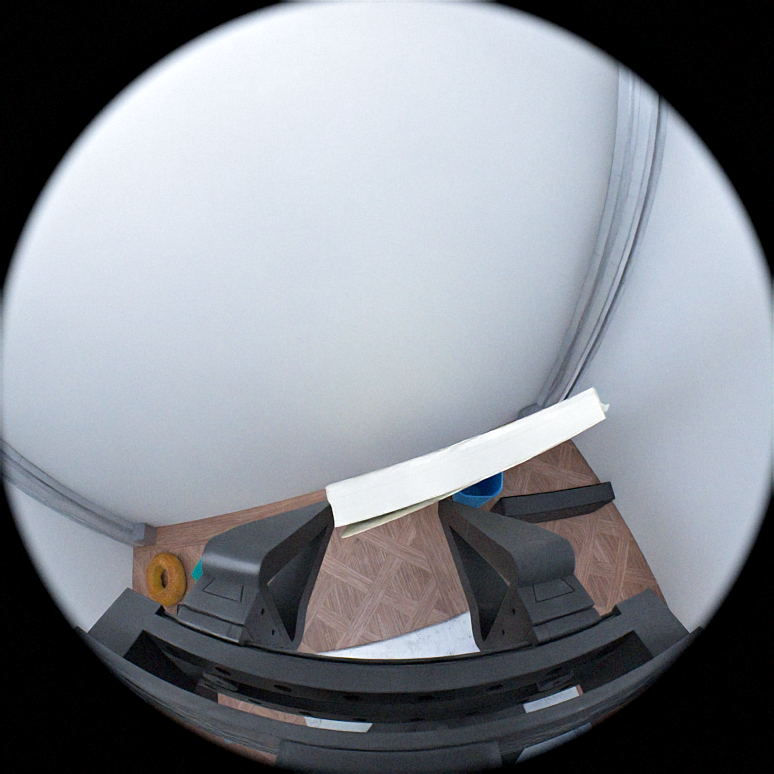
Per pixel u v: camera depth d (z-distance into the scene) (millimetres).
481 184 163
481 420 427
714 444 156
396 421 348
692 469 187
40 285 85
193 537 374
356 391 284
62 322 113
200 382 210
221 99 78
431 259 201
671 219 145
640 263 207
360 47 76
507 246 209
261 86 81
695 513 177
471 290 235
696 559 161
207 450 275
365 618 289
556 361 370
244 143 103
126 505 304
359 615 293
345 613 295
